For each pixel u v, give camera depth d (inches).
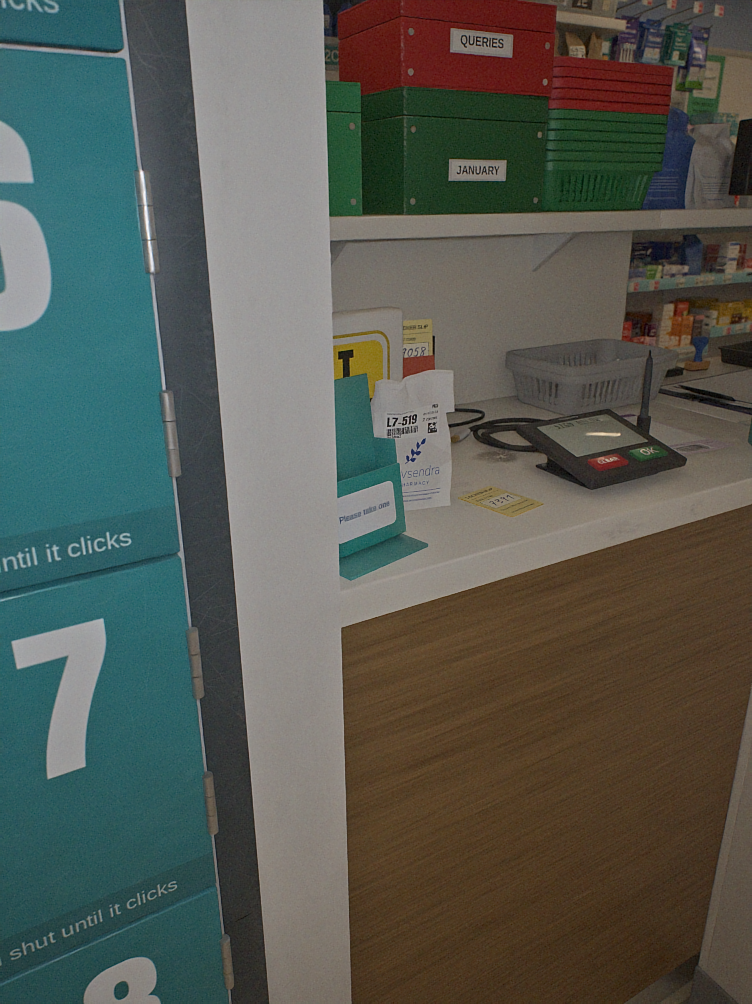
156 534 21.69
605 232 56.21
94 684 22.14
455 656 33.50
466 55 41.75
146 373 20.17
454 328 52.05
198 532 23.19
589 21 95.95
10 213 17.52
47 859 23.11
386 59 41.35
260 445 23.47
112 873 24.45
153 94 18.96
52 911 23.76
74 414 19.57
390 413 33.96
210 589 23.99
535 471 40.87
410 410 33.97
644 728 42.95
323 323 23.29
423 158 42.22
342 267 46.53
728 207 59.10
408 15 39.59
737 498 39.63
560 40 104.94
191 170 19.94
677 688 43.41
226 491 23.24
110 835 23.98
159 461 21.08
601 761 41.78
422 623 31.90
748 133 55.74
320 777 28.96
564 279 55.61
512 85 43.62
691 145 56.01
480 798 37.41
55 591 20.72
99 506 20.62
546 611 35.65
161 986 26.94
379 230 41.41
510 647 35.15
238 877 28.26
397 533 32.44
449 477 35.90
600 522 34.75
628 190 51.81
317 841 29.92
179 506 22.62
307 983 32.16
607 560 36.77
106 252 18.79
